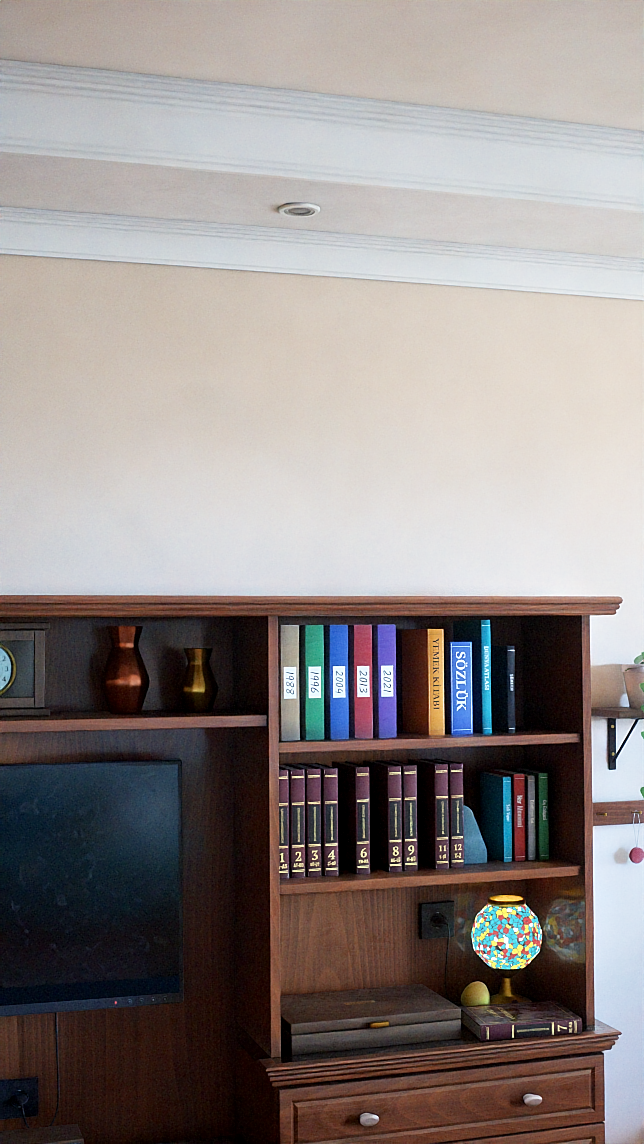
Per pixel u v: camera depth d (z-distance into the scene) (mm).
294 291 3410
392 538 3453
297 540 3381
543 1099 3071
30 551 3190
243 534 3341
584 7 2494
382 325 3474
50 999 2994
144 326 3295
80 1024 3138
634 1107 3574
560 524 3592
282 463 3379
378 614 3023
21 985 2978
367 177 3000
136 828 3068
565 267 3589
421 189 3041
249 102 2866
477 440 3535
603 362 3653
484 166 3071
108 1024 3157
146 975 3058
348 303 3450
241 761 3203
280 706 3064
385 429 3462
